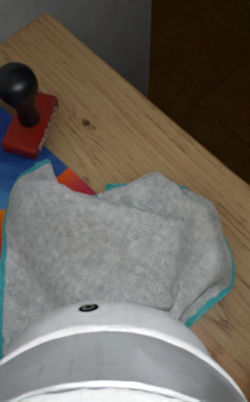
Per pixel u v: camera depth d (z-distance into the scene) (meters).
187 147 0.327
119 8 0.514
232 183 0.315
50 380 0.068
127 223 0.263
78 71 0.357
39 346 0.083
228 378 0.088
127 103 0.344
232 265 0.287
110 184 0.317
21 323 0.280
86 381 0.066
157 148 0.328
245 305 0.284
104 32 0.528
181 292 0.273
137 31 0.584
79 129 0.338
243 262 0.294
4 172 0.325
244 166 1.139
